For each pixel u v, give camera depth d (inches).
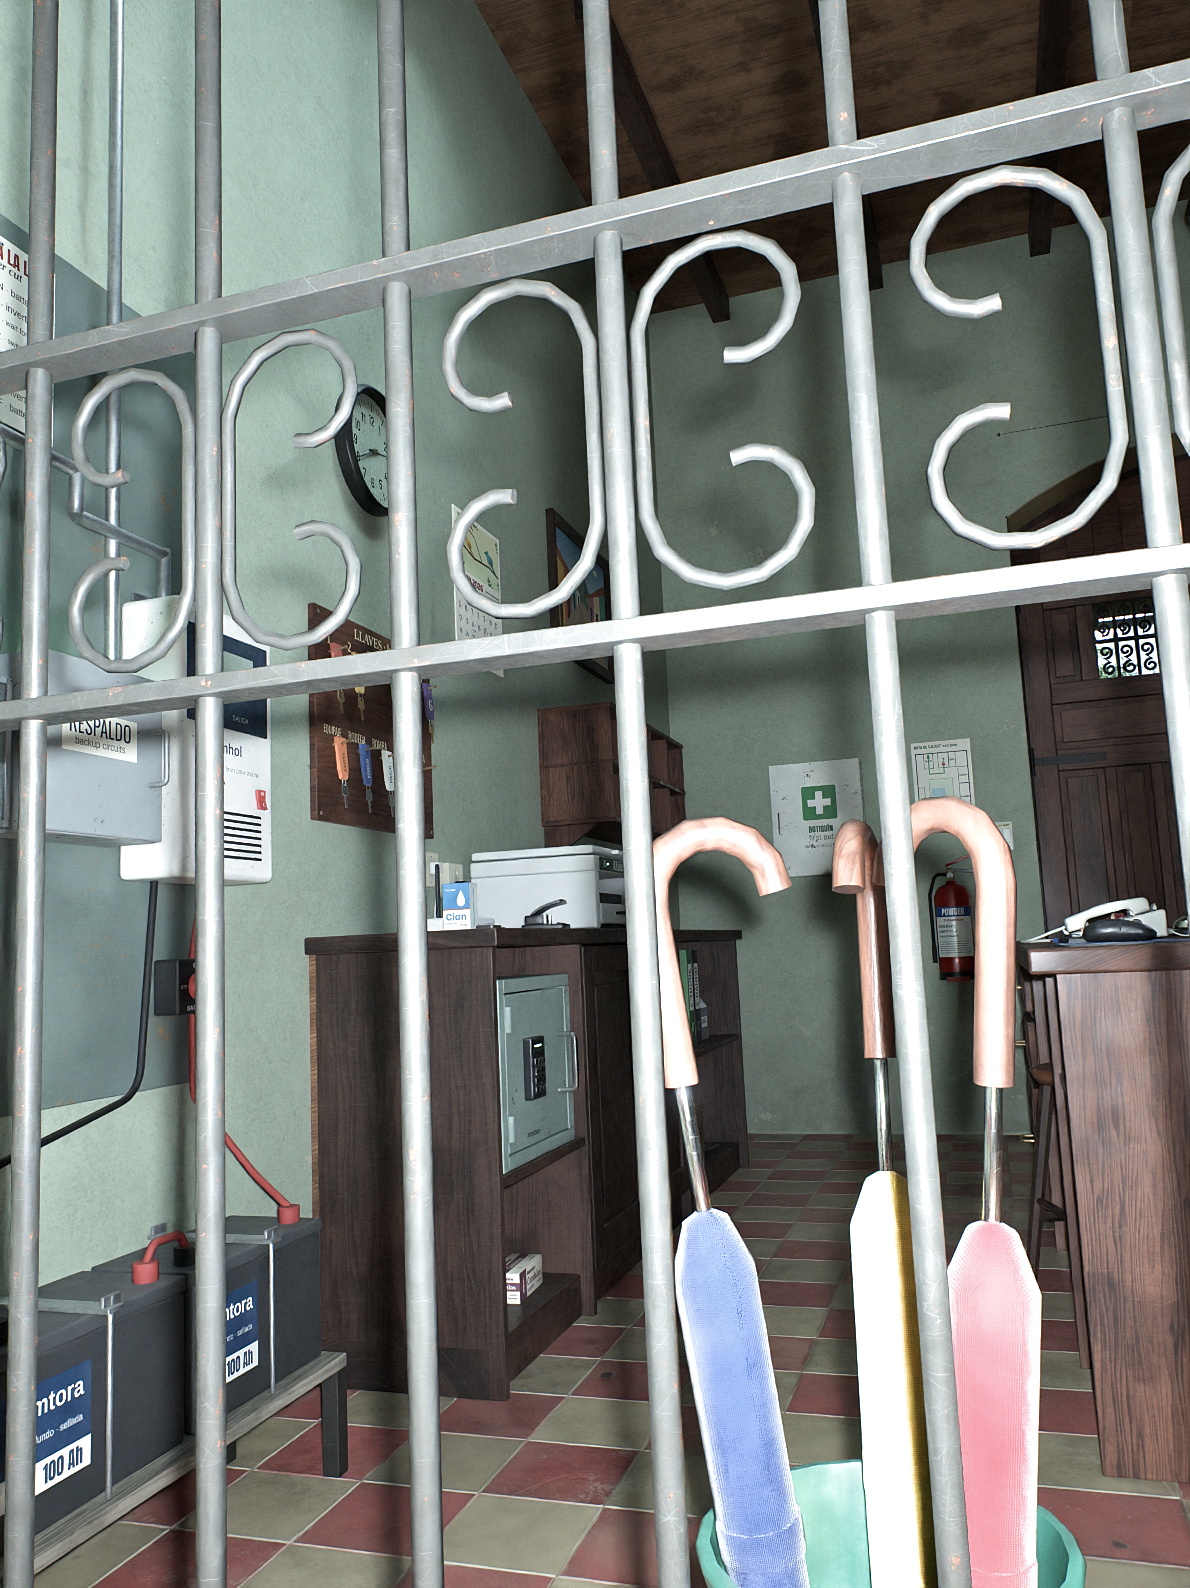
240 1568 63.24
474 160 143.10
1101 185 189.76
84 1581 62.61
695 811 209.14
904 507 203.46
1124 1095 71.15
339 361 23.71
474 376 137.35
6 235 68.65
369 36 118.30
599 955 113.26
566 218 21.99
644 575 203.80
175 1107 77.40
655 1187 19.78
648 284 21.73
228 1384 66.23
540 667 150.41
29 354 25.75
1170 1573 58.65
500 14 149.76
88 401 25.59
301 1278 73.79
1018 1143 179.26
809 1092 198.02
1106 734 197.69
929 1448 18.11
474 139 143.68
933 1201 18.43
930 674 199.03
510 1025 91.72
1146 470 18.64
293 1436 80.56
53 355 25.56
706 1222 27.63
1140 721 196.27
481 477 136.83
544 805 146.26
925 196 190.55
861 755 201.14
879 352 207.81
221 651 24.04
